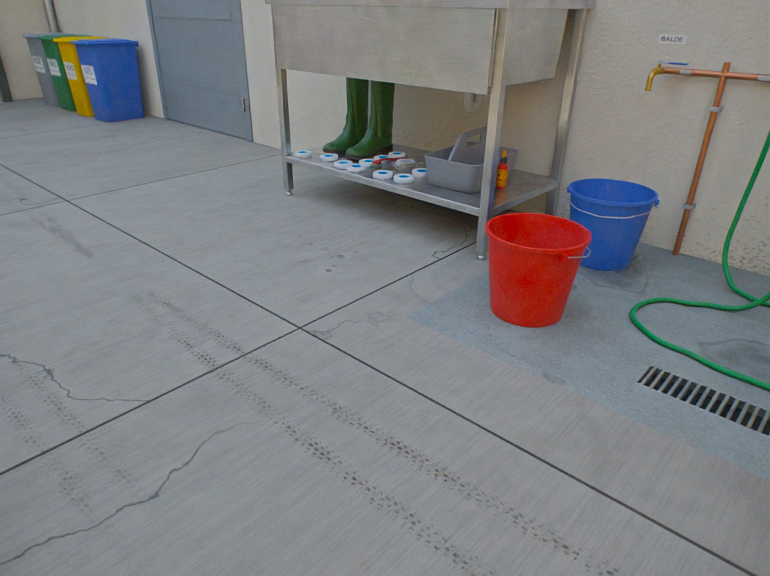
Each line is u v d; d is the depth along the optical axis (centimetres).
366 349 157.4
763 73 183.6
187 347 157.4
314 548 100.1
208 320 170.8
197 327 167.1
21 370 146.9
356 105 274.9
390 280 196.5
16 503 108.3
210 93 401.3
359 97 274.0
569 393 140.6
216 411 133.1
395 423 129.9
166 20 408.4
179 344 158.8
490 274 170.7
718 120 196.5
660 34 199.7
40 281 193.1
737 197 200.4
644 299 184.9
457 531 103.6
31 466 116.9
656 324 170.6
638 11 202.0
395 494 111.2
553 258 154.1
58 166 324.8
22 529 103.0
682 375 147.2
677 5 193.4
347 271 202.7
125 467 116.9
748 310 179.0
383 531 103.4
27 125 427.9
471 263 210.0
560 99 231.8
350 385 142.6
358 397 138.3
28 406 134.0
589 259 204.2
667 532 103.9
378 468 117.4
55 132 406.7
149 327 166.8
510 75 191.8
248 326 167.9
